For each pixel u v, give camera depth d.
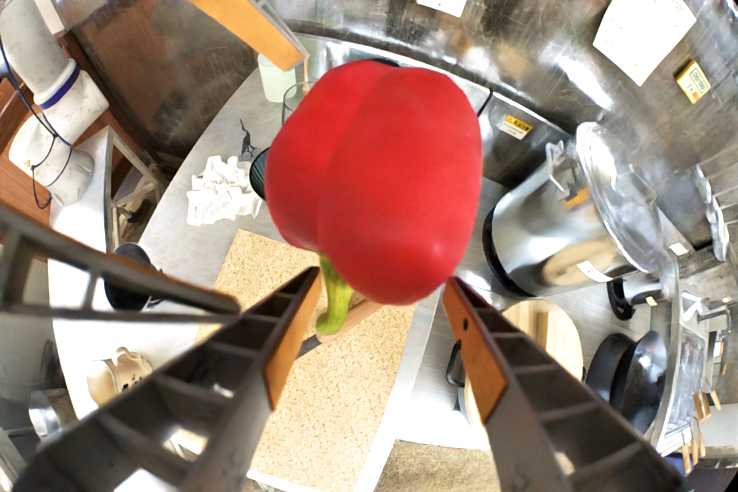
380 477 0.898
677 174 0.311
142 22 0.428
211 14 0.061
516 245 0.454
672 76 0.171
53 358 0.699
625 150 0.322
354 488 0.277
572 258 0.338
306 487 0.272
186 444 0.275
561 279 0.388
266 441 0.292
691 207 0.335
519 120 0.440
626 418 0.381
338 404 0.321
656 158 0.330
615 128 0.351
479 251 0.570
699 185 0.217
